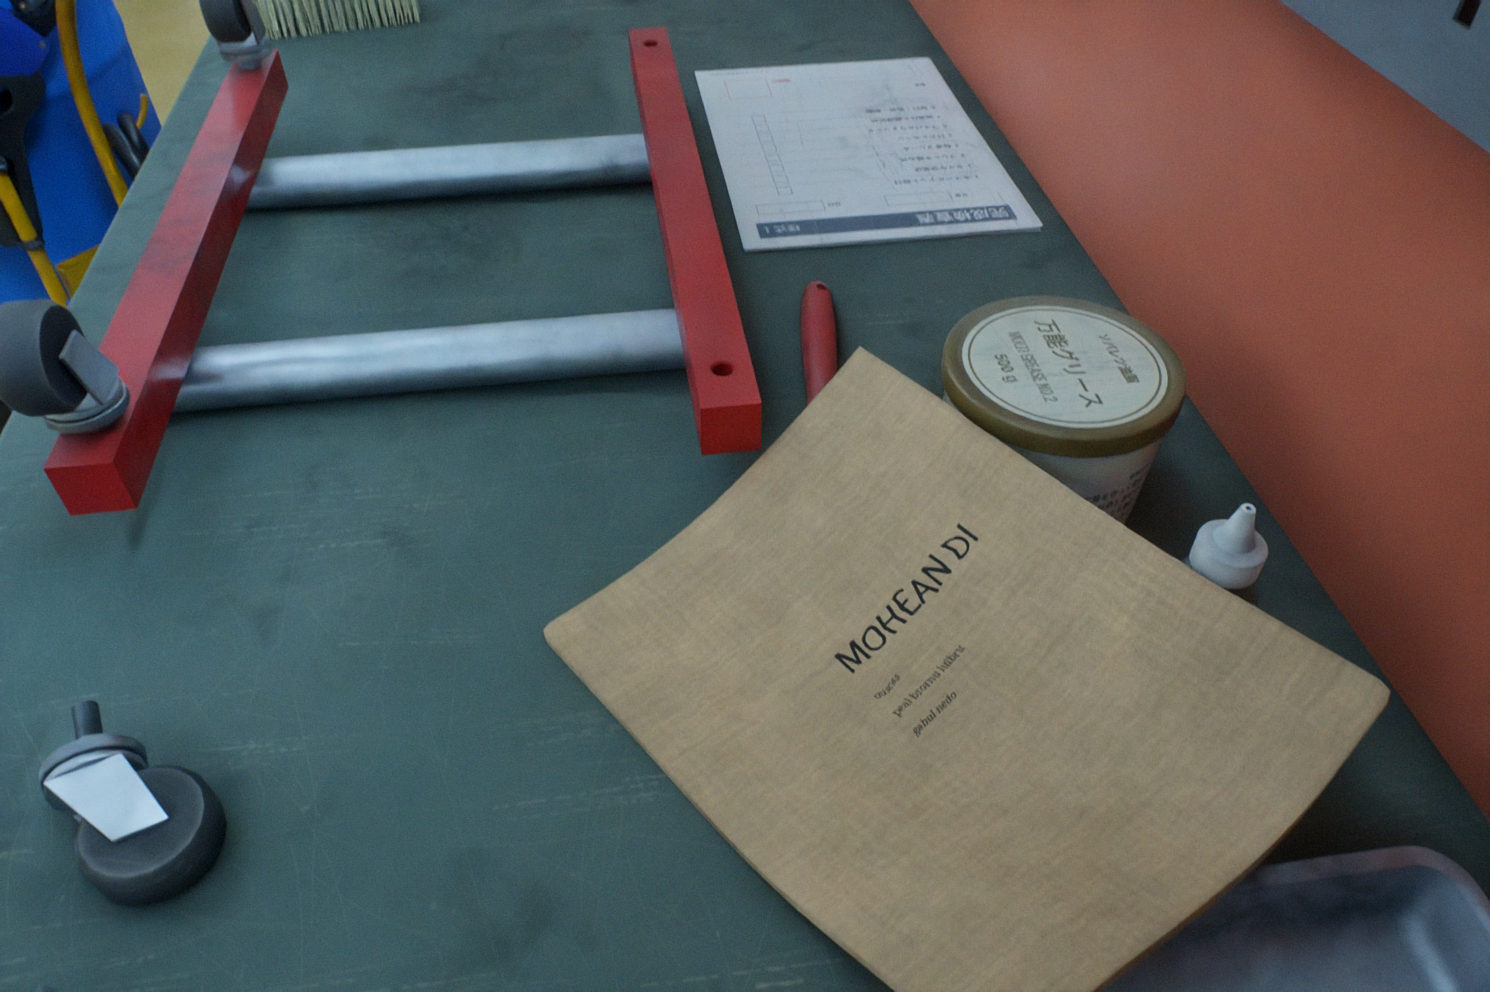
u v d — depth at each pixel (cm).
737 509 53.9
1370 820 44.2
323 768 46.0
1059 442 49.0
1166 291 65.2
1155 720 43.2
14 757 46.4
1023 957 36.0
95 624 51.6
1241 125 56.1
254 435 61.5
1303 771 40.2
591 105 92.3
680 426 62.0
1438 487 45.1
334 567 54.2
